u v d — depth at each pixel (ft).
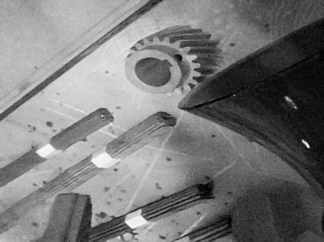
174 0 1.393
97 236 1.767
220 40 1.396
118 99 1.576
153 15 1.430
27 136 1.751
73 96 1.625
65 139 1.648
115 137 1.635
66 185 1.718
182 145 1.568
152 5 1.373
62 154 1.733
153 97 1.534
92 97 1.603
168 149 1.589
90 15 4.593
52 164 1.765
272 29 1.338
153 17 1.432
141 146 1.581
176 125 1.547
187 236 1.671
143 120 1.577
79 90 1.608
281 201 1.534
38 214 1.883
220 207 1.613
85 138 1.675
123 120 1.600
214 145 1.532
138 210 1.685
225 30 1.380
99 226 1.771
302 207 1.519
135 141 1.555
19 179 1.844
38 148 1.710
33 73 5.045
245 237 0.721
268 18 1.330
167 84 1.320
